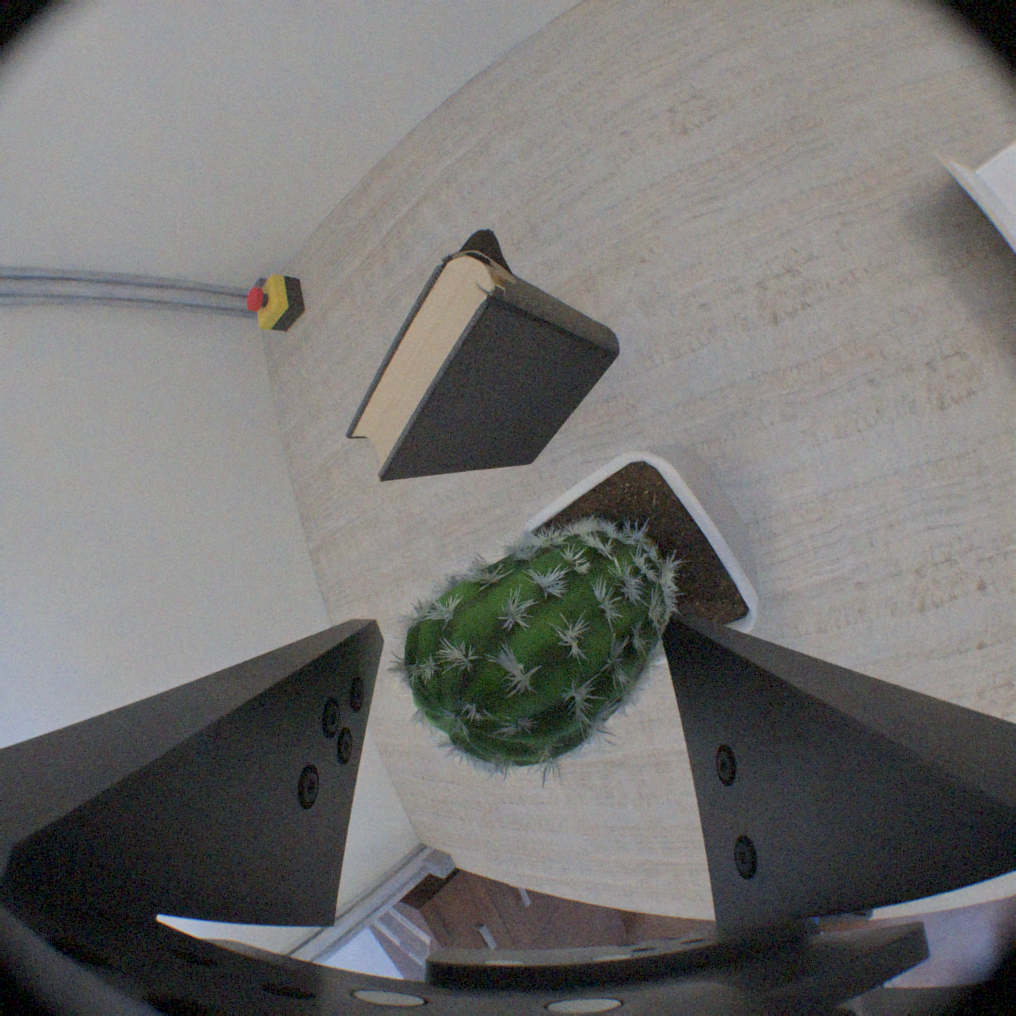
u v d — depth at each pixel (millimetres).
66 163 263
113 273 468
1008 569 200
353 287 561
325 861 63
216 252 549
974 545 219
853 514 278
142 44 193
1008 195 141
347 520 629
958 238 186
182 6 177
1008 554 200
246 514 632
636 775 416
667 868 403
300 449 682
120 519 471
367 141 460
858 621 282
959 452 220
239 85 300
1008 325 177
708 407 336
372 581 615
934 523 239
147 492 510
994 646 208
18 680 309
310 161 459
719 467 338
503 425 335
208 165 389
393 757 668
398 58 342
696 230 311
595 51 313
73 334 440
